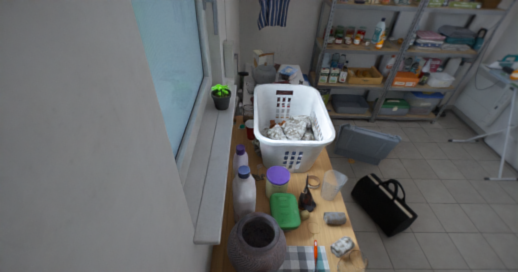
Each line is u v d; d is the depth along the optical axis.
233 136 1.481
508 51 2.794
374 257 1.863
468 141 2.979
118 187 0.259
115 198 0.254
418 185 2.429
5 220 0.139
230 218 1.057
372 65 3.110
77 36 0.193
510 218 2.178
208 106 1.083
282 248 0.814
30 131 0.154
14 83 0.143
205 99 0.996
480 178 2.535
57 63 0.174
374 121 3.217
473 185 2.458
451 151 2.845
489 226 2.107
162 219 0.395
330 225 1.051
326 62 2.878
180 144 0.722
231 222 1.043
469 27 2.812
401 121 3.276
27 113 0.151
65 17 0.181
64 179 0.183
